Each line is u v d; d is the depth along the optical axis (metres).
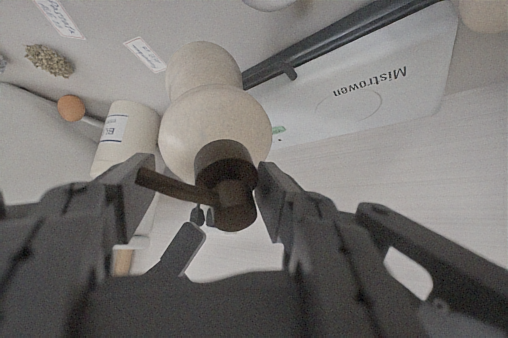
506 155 0.289
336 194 0.415
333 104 0.265
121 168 0.070
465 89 0.329
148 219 0.565
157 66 0.333
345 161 0.422
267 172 0.088
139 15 0.255
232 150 0.093
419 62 0.196
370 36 0.199
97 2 0.244
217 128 0.101
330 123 0.308
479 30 0.122
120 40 0.292
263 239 0.489
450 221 0.305
